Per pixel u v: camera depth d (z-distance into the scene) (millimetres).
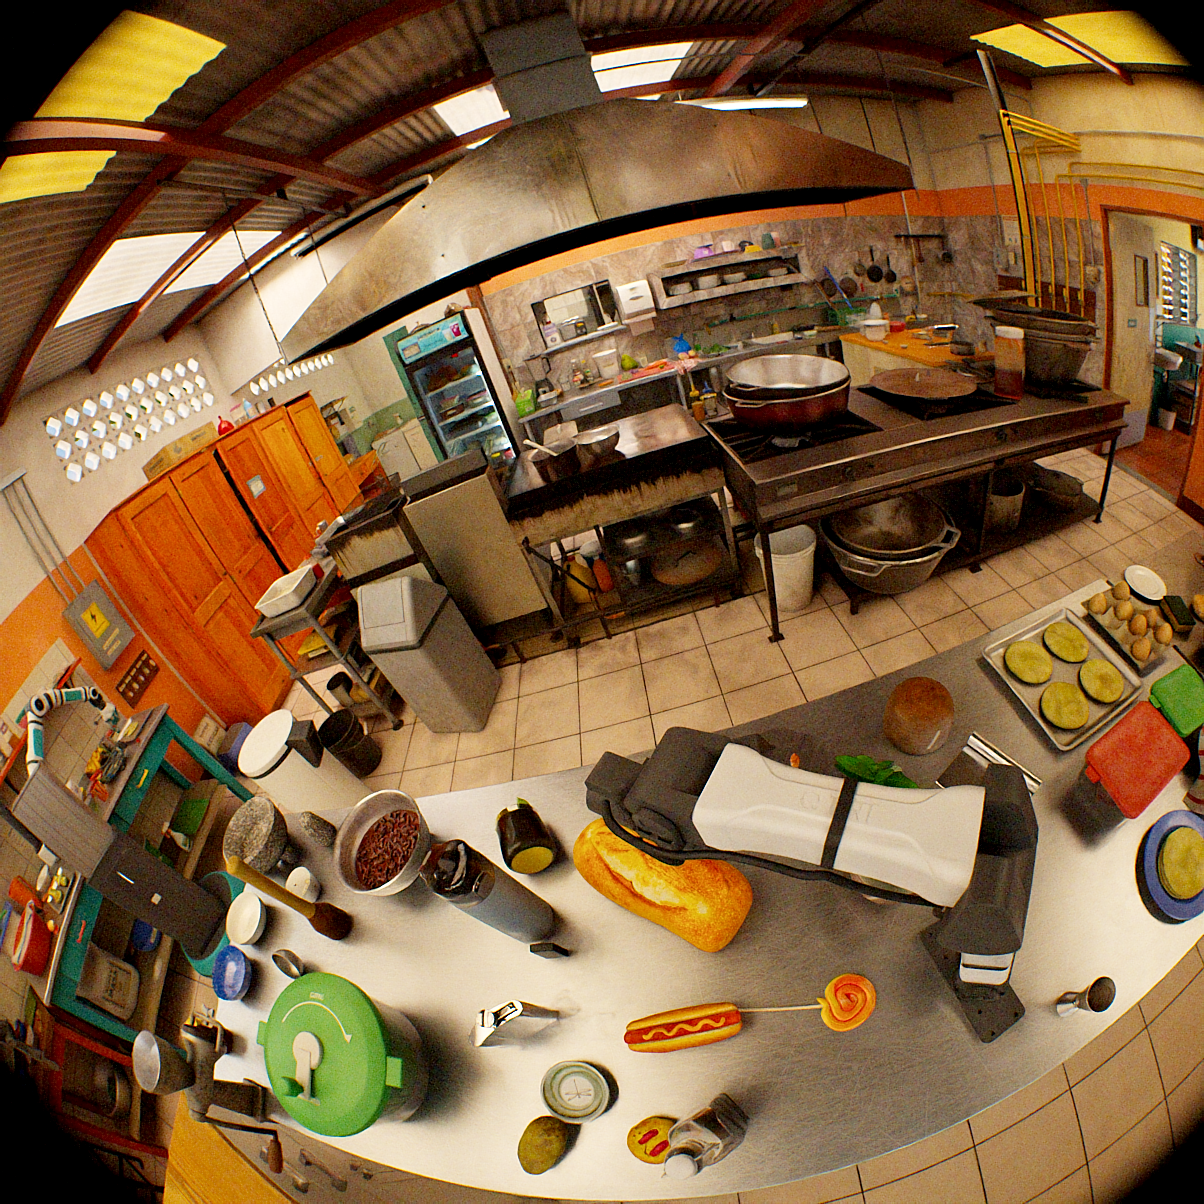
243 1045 422
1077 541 1940
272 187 1436
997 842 220
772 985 466
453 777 2047
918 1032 342
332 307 1552
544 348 3683
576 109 1199
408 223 1407
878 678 800
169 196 885
